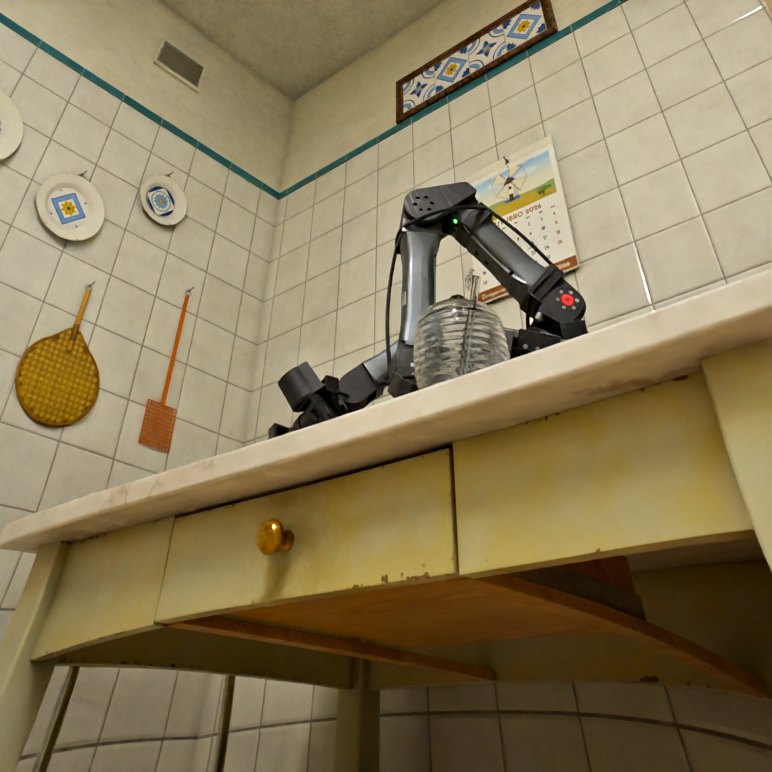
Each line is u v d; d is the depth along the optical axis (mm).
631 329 524
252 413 2017
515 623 816
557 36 2026
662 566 1007
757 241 1307
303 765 1356
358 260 2078
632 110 1691
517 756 1130
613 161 1644
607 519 514
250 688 1511
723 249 1345
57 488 1532
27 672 883
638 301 1406
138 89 2308
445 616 791
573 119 1806
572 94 1859
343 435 659
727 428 478
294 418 1889
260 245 2404
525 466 582
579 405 580
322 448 668
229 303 2178
